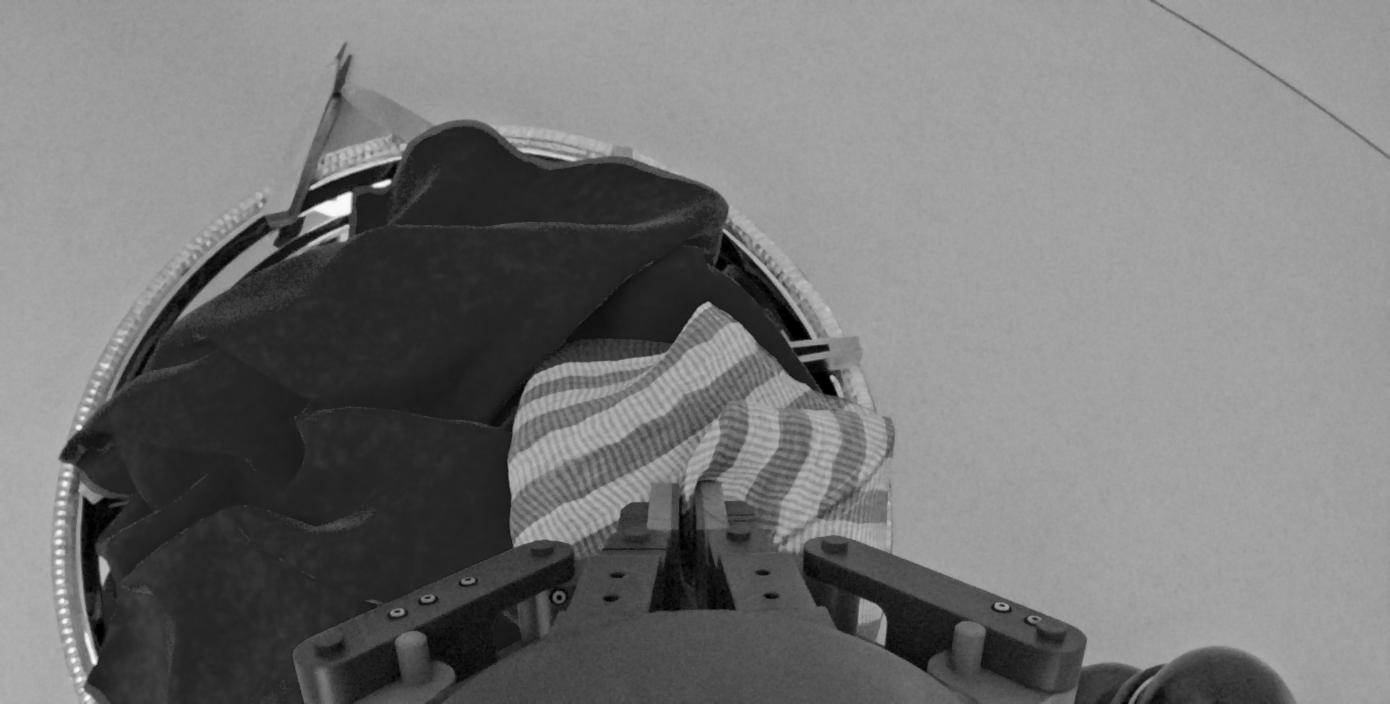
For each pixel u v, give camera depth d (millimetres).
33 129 271
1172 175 387
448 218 249
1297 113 432
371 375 224
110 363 247
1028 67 378
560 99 320
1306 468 371
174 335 236
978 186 354
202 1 296
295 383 223
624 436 208
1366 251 421
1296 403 377
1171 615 338
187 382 215
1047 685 124
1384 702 361
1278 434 370
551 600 155
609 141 321
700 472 195
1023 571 326
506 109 315
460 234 226
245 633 222
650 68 332
